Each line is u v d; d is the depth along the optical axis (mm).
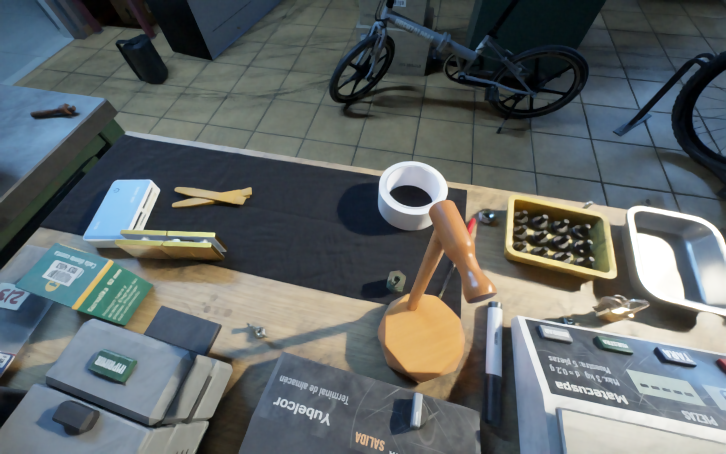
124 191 477
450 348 333
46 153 570
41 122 620
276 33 2551
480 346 366
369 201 486
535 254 416
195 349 326
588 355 315
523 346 329
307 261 433
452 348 333
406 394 314
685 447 244
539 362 306
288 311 396
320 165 532
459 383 346
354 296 403
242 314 396
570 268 384
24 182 542
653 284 398
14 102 659
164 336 334
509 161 1707
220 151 557
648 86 2020
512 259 417
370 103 2021
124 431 236
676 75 1534
